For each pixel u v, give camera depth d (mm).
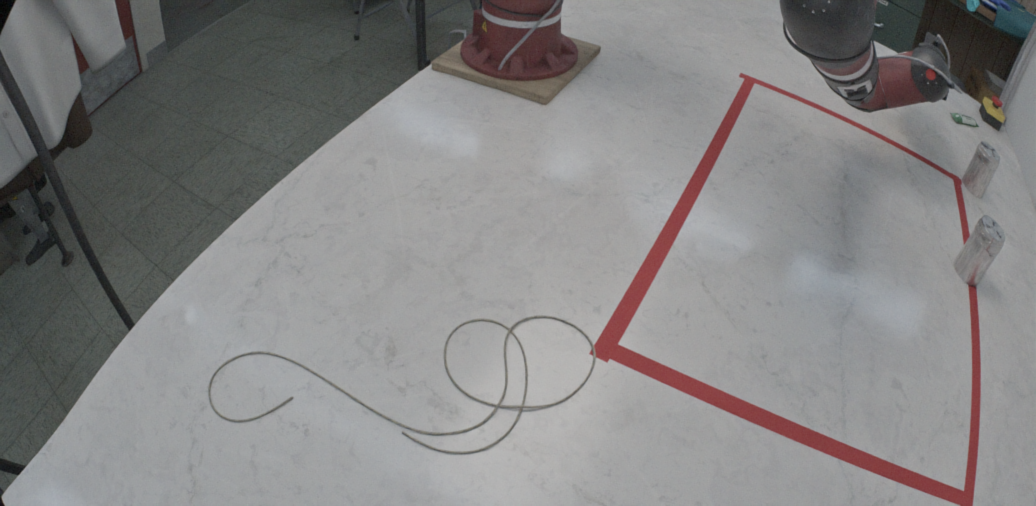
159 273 1536
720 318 653
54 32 740
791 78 1078
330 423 530
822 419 567
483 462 520
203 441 494
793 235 758
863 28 463
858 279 711
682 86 998
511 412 557
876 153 930
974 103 1222
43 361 1235
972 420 559
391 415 543
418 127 855
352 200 740
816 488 512
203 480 466
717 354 619
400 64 2397
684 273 695
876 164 905
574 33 1106
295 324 603
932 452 533
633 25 1158
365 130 844
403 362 585
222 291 623
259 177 1855
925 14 2424
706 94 987
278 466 492
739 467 528
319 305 623
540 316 635
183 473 465
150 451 472
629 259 704
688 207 776
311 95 2209
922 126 1040
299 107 2148
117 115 2132
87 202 1725
